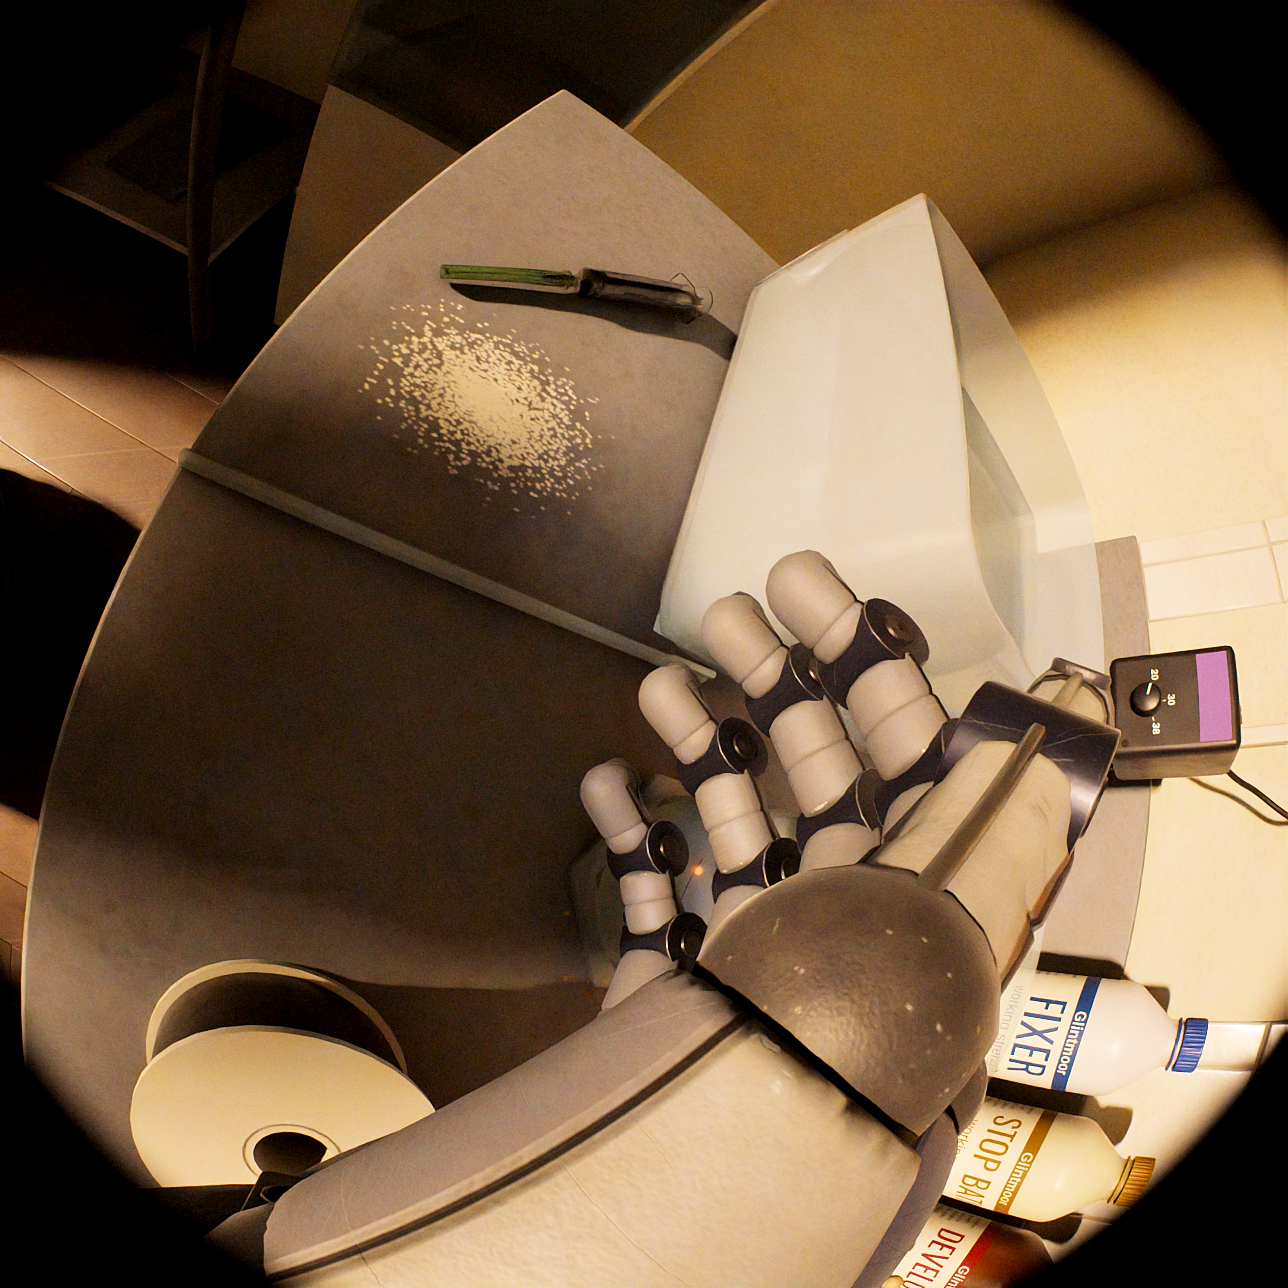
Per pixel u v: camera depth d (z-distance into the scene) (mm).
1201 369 372
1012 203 594
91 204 390
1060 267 589
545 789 181
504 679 178
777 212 796
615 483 214
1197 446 370
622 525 214
